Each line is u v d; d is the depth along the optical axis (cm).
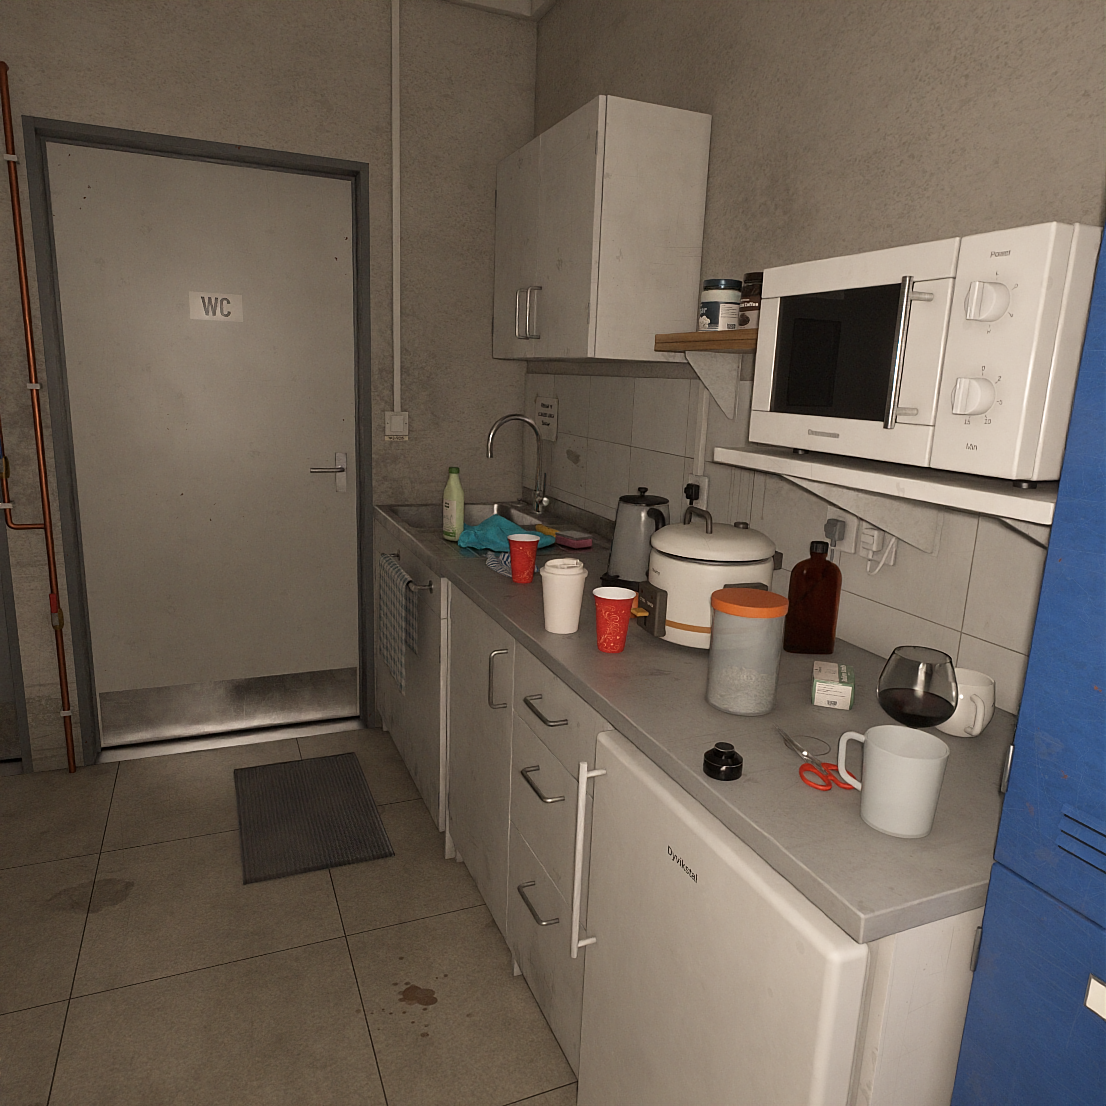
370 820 254.8
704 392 199.6
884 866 85.7
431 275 293.2
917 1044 85.9
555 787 156.4
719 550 144.5
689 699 128.6
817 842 89.7
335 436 303.6
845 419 105.8
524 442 319.0
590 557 227.4
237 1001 181.1
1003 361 84.5
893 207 145.6
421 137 281.8
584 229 193.5
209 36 251.4
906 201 142.9
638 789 116.1
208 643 301.7
